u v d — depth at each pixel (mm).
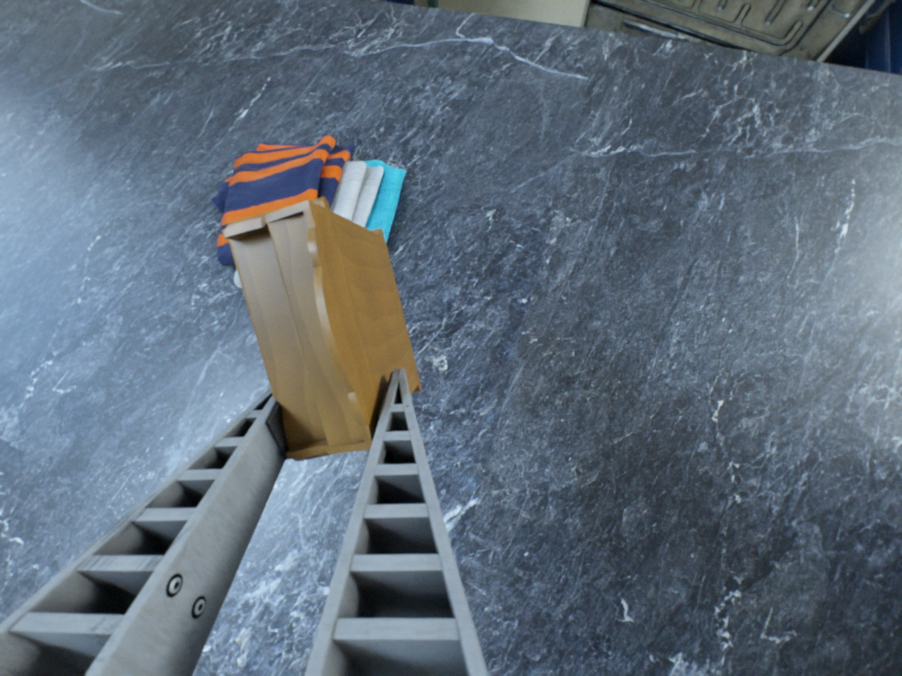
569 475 314
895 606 271
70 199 439
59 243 422
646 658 275
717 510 298
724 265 354
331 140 407
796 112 396
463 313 361
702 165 386
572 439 322
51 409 366
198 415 353
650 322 345
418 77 449
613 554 295
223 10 512
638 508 303
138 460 345
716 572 286
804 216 362
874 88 397
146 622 78
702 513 298
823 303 337
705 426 316
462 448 327
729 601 280
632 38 441
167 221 418
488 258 375
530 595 292
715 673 269
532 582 294
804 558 284
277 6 505
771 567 284
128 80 488
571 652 279
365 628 72
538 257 371
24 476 349
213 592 98
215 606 98
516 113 423
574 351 343
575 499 308
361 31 478
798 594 278
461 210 393
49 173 453
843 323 331
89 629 75
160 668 81
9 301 406
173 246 408
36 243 425
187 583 90
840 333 329
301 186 382
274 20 497
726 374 327
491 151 411
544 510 308
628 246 367
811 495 296
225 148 441
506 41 455
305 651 293
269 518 322
